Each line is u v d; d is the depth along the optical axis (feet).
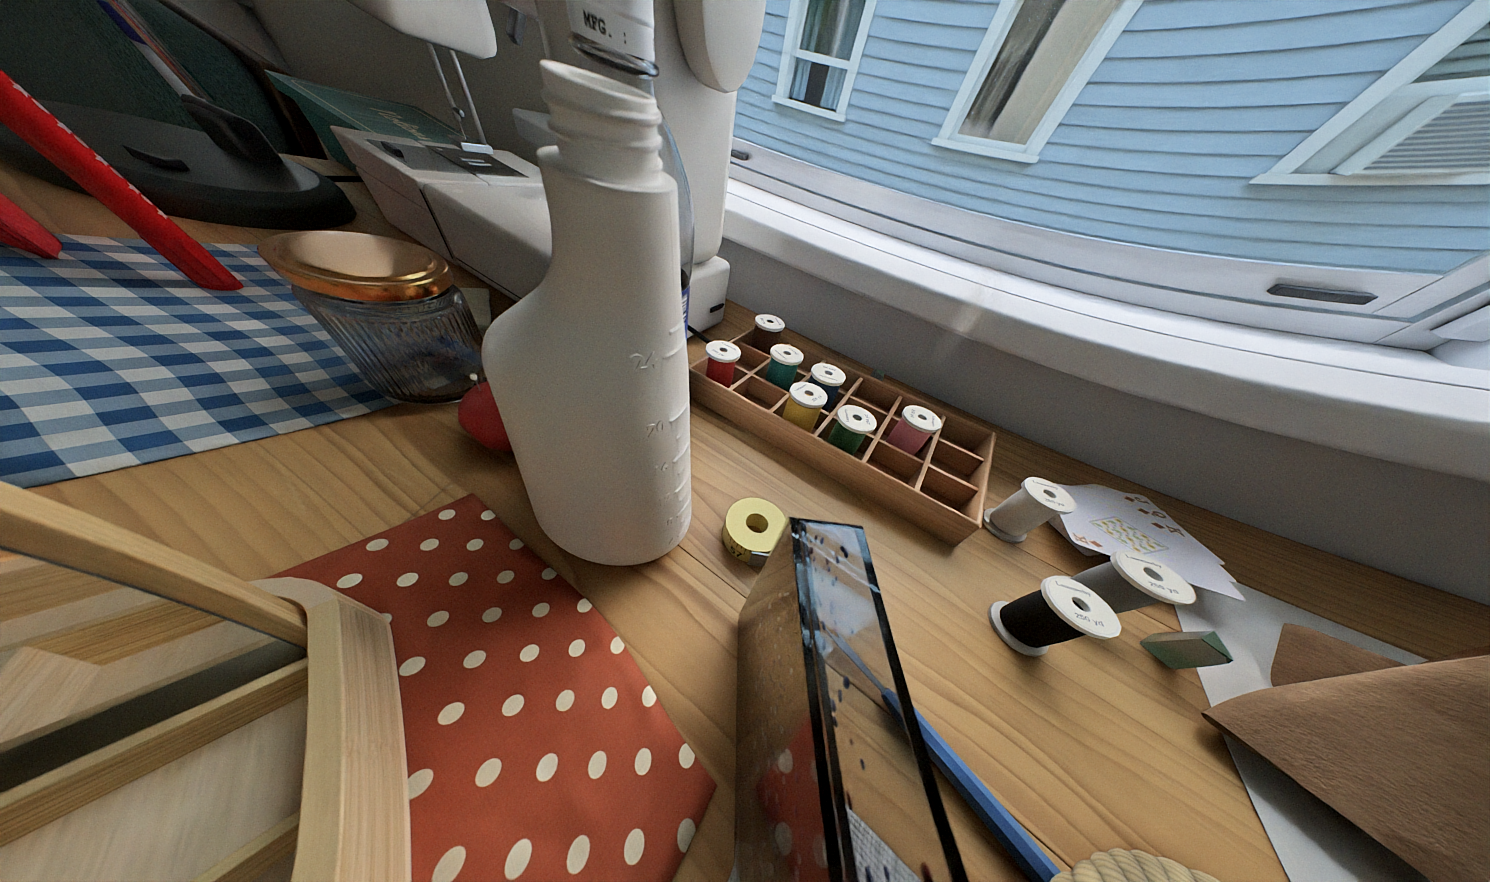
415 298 0.735
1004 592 0.815
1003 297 1.118
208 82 1.815
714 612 0.669
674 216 0.333
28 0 1.823
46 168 1.157
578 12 0.466
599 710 0.541
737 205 1.366
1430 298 1.181
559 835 0.461
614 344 0.369
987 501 1.011
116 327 0.890
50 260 0.987
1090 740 0.649
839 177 1.638
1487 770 0.601
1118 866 0.506
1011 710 0.652
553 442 0.437
